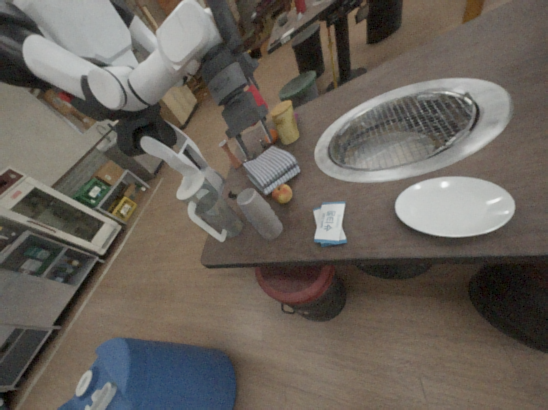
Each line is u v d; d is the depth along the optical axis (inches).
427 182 15.87
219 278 59.06
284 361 38.74
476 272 32.55
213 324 51.37
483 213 13.41
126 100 19.16
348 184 20.24
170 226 93.94
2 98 103.45
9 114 104.43
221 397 36.24
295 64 126.06
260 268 32.61
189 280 65.53
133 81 18.43
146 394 25.20
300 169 25.44
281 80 124.03
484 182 14.01
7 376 77.69
